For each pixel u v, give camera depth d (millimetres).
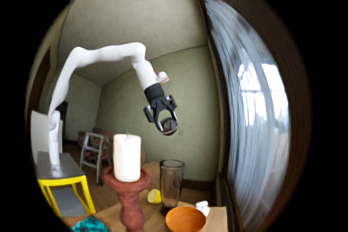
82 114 2575
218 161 1163
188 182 1272
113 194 810
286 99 72
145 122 1884
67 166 251
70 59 171
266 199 172
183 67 1721
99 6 444
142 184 92
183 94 1619
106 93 3112
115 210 172
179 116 1580
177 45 1702
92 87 2971
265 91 169
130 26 1149
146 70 314
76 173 258
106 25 943
